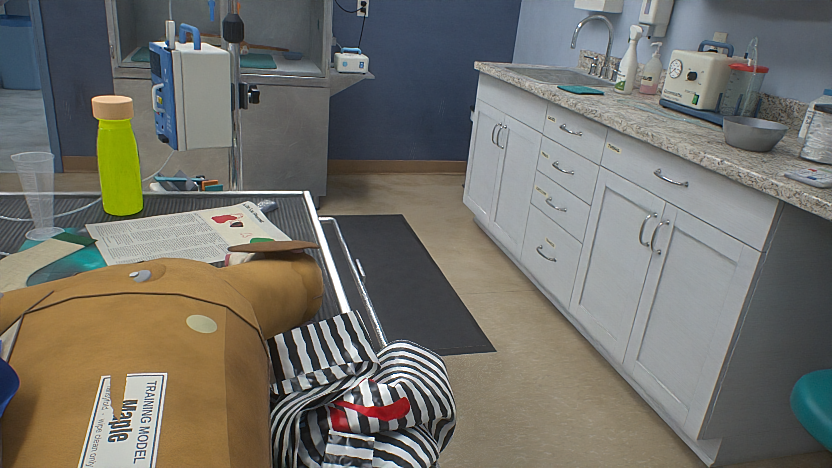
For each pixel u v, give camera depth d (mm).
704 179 1726
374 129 4163
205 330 468
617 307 2147
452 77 4163
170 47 1219
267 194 1205
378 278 2783
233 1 1295
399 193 3949
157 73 1282
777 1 2183
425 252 3106
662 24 2702
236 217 1093
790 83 2139
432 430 662
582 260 2341
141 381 399
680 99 2243
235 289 586
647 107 2322
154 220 1047
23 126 4591
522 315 2608
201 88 1261
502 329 2486
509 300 2723
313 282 710
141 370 408
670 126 2000
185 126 1272
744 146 1753
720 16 2435
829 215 1332
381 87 4060
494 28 4105
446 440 678
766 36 2230
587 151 2290
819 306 1687
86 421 366
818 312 1696
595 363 2317
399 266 2920
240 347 482
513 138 2909
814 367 1790
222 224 1058
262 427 438
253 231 1042
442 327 2437
